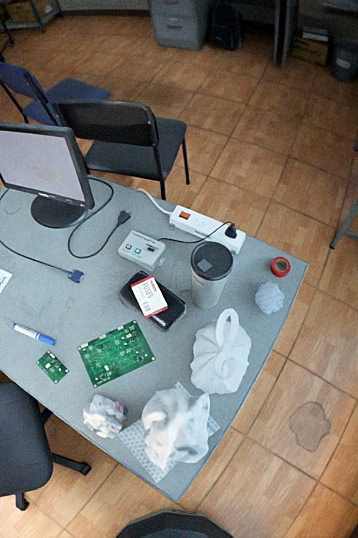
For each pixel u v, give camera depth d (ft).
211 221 2.810
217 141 6.126
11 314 3.333
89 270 3.210
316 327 4.097
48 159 2.823
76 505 4.453
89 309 3.044
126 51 8.657
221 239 2.708
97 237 3.330
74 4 10.526
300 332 4.184
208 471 3.978
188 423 1.994
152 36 8.614
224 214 5.448
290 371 4.044
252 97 6.248
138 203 3.314
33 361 3.038
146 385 2.576
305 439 3.579
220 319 2.133
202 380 2.252
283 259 2.448
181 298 2.754
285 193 5.107
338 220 4.497
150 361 2.637
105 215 3.404
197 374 2.281
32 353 3.075
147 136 3.888
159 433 2.081
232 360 2.058
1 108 9.473
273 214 5.064
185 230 2.975
